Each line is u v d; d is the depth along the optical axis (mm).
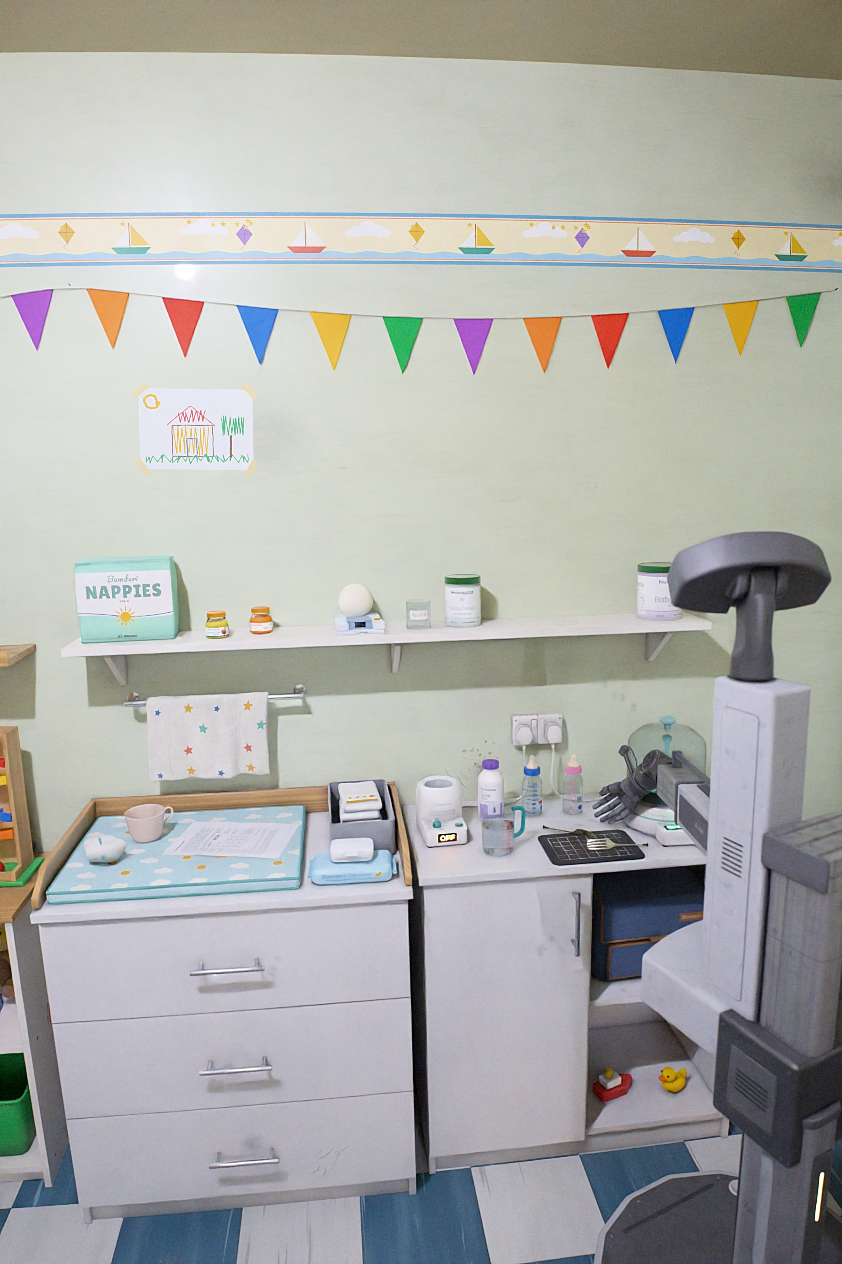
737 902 1195
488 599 2335
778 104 2184
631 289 2228
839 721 2527
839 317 2306
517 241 2173
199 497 2198
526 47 2025
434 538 2287
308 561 2260
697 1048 2370
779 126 2195
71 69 1981
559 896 2009
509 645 2365
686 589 1167
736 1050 1187
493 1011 2045
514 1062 2078
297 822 2202
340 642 2106
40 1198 2058
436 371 2210
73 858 2004
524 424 2260
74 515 2169
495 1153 2159
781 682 1158
